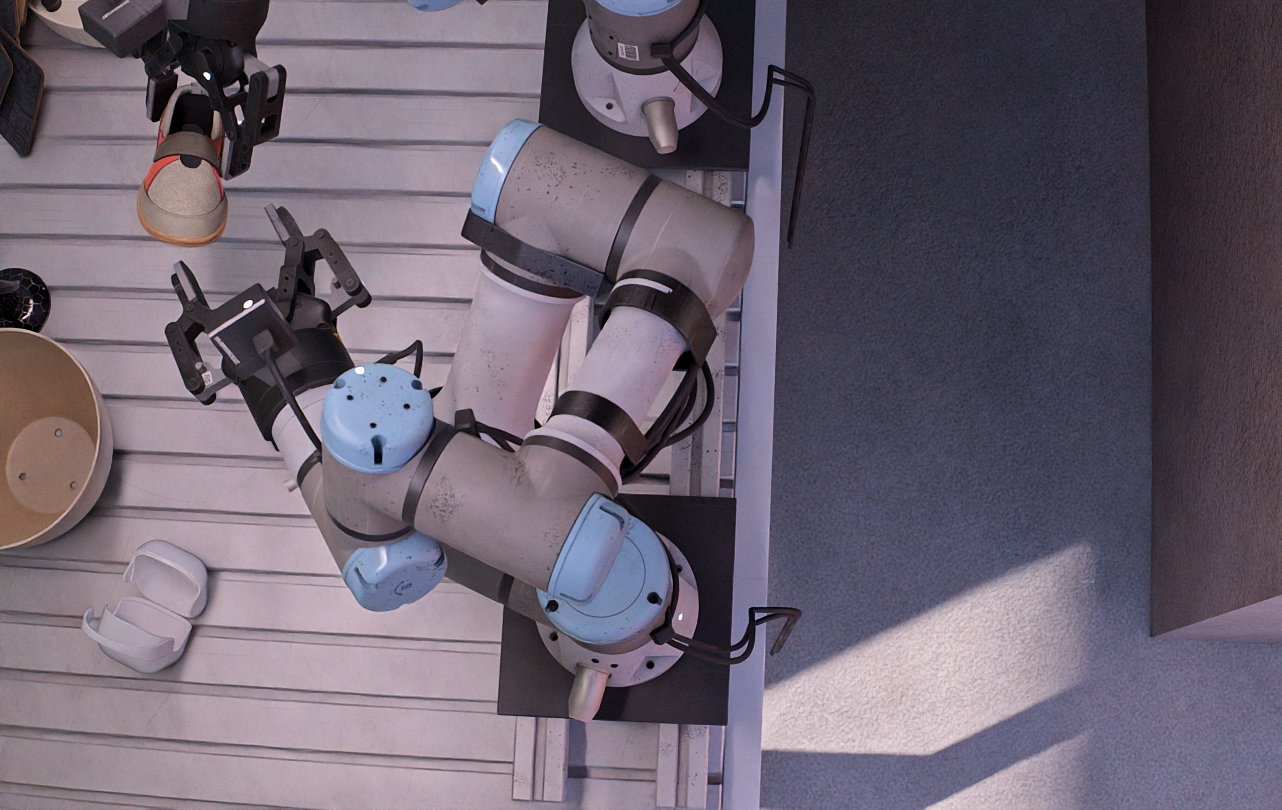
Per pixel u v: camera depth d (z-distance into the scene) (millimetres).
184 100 1148
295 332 1002
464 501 869
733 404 1330
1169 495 2064
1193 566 1933
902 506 2160
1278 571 1624
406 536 937
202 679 1276
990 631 2124
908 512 2158
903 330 2214
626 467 938
